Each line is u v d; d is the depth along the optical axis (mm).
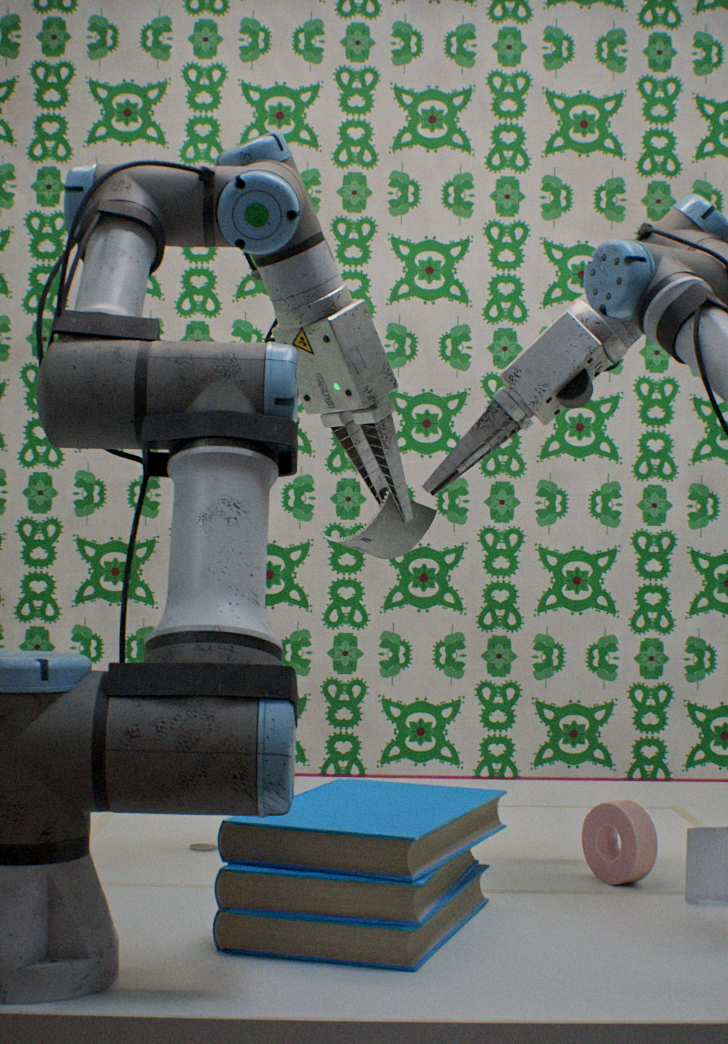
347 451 1379
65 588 1876
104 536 1878
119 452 1087
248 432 1026
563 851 1439
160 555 1879
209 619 973
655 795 1780
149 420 1035
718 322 1174
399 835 1022
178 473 1034
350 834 1033
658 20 1896
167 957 1040
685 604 1892
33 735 942
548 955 1065
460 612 1886
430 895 1073
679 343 1192
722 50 1898
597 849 1313
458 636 1886
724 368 1151
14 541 1875
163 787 948
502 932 1129
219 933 1061
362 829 1041
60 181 1879
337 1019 914
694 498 1893
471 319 1889
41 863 947
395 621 1884
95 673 977
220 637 967
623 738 1889
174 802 956
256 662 972
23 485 1876
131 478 1879
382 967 1024
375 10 1889
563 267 1892
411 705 1884
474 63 1891
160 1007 926
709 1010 939
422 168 1889
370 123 1888
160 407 1038
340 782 1247
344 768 1882
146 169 1193
